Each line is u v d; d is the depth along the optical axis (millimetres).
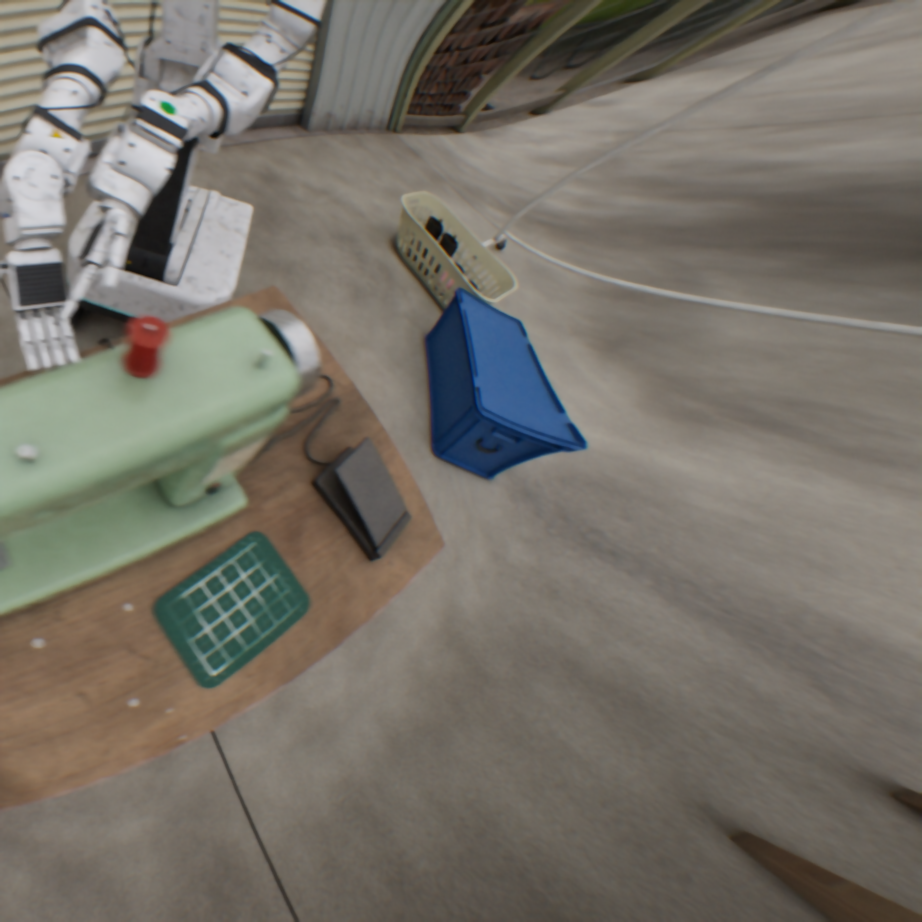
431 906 678
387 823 723
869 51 2855
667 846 737
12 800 385
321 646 449
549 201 2158
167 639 486
